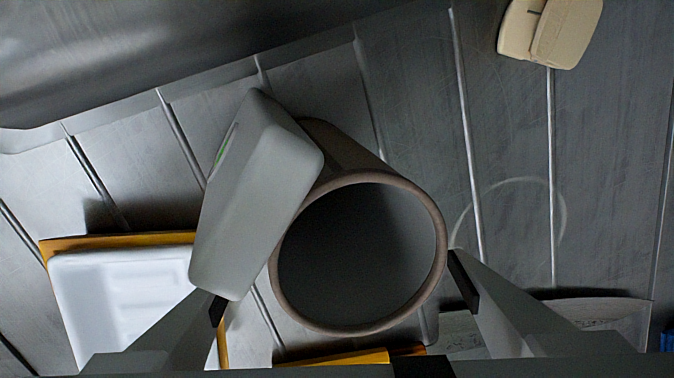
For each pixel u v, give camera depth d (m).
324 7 0.165
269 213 0.117
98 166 0.247
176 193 0.262
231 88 0.239
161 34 0.140
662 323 0.386
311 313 0.163
